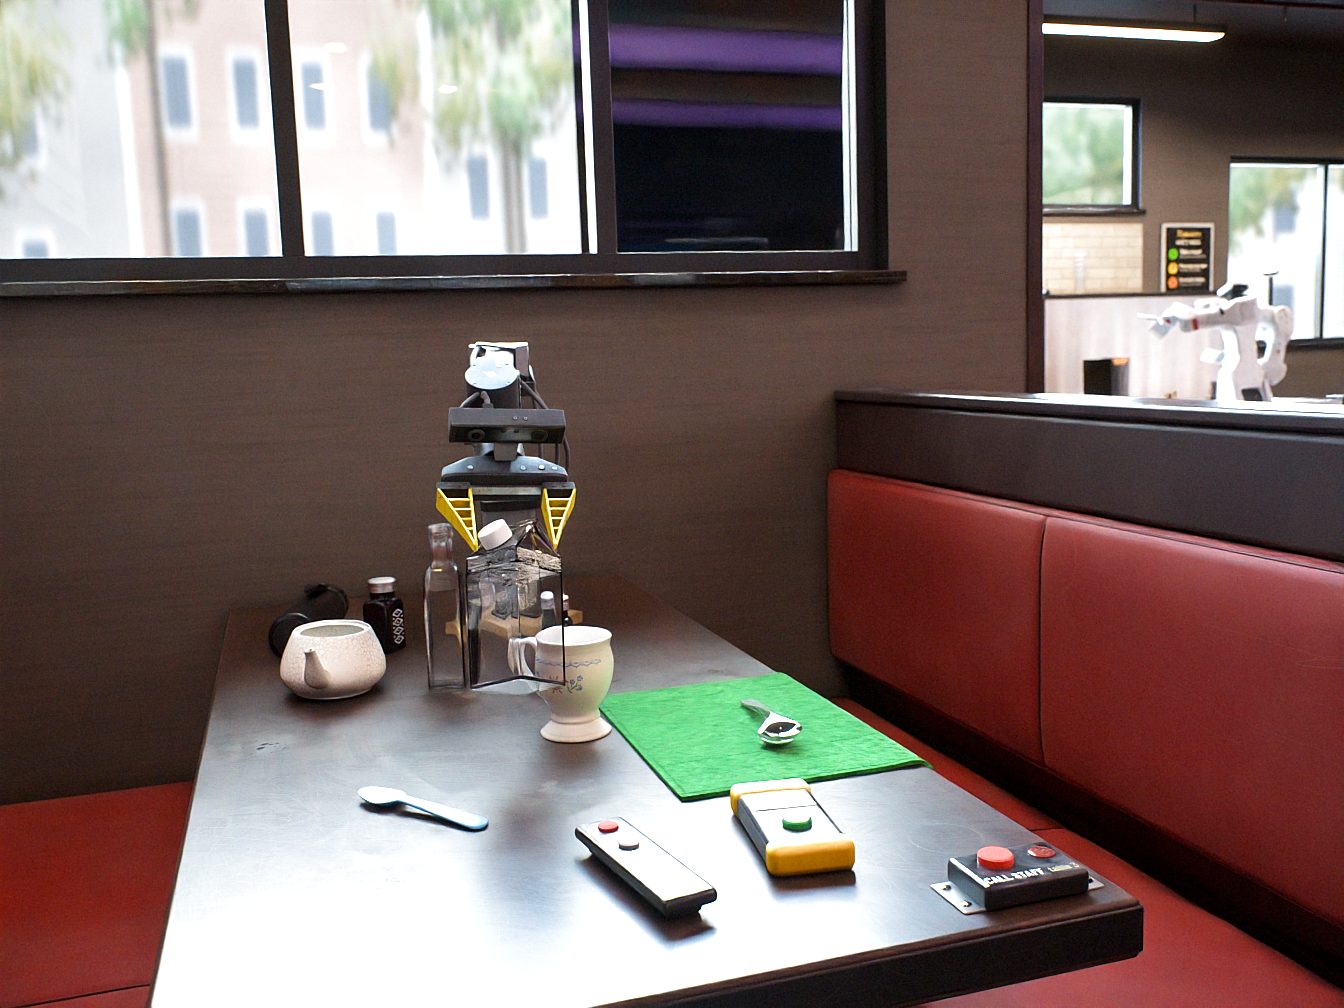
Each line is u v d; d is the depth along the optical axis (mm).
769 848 957
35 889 1642
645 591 2117
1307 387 8316
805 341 2371
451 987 808
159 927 1523
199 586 2075
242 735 1374
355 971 834
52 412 1978
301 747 1324
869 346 2414
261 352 2067
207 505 2066
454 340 2164
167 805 1941
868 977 834
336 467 2124
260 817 1123
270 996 805
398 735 1354
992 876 902
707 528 2349
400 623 1747
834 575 2370
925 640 2036
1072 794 1771
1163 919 1450
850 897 920
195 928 906
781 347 2357
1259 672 1329
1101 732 1603
